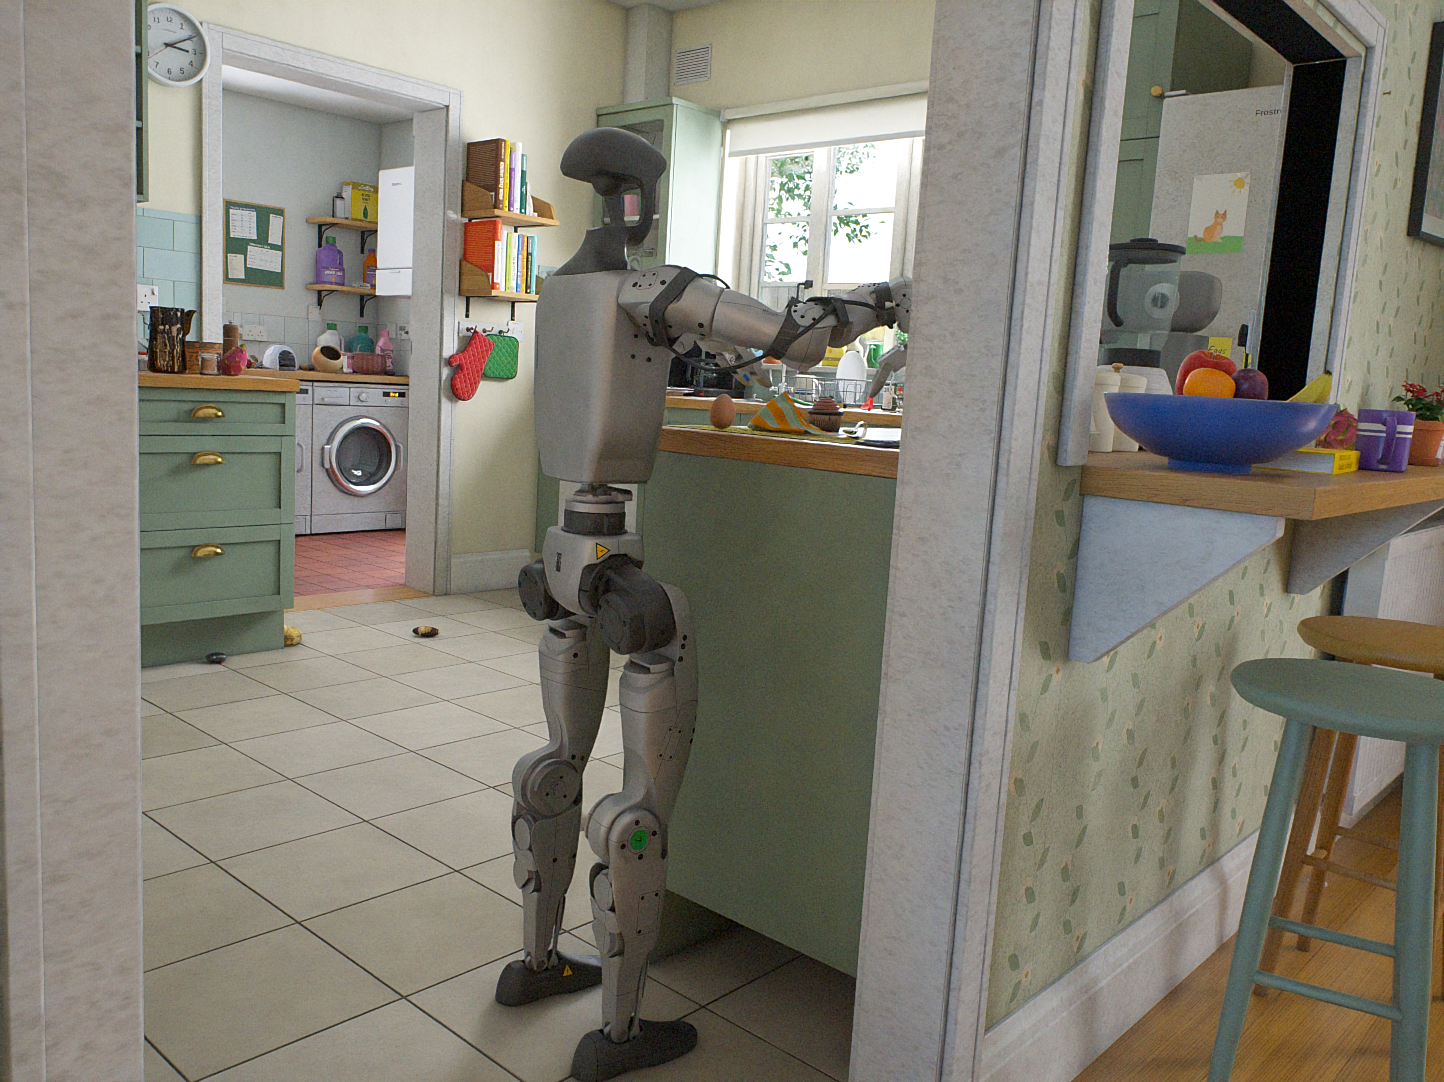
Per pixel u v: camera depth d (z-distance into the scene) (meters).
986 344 1.326
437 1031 1.740
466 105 4.793
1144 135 3.338
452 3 4.682
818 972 1.983
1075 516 1.506
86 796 0.621
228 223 6.438
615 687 3.706
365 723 3.188
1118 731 1.711
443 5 4.653
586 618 1.783
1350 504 1.435
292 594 3.868
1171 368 2.308
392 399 6.688
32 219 0.566
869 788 1.636
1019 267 1.300
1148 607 1.467
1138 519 1.468
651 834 1.622
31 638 0.589
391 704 3.379
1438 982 2.080
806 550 1.685
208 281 4.101
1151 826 1.867
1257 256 3.106
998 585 1.345
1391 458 1.817
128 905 0.646
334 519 6.526
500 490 5.190
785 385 4.916
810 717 1.699
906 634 1.423
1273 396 2.276
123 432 0.610
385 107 6.553
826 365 4.901
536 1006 1.824
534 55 5.008
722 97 5.207
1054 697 1.533
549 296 1.616
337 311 7.002
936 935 1.421
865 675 1.628
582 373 1.556
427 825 2.512
